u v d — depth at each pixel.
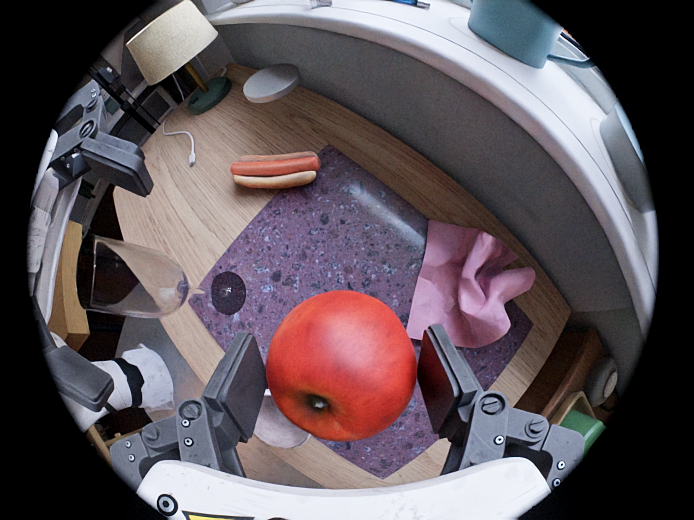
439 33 0.136
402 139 0.348
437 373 0.074
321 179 0.309
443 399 0.066
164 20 0.117
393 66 0.221
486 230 0.278
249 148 0.336
